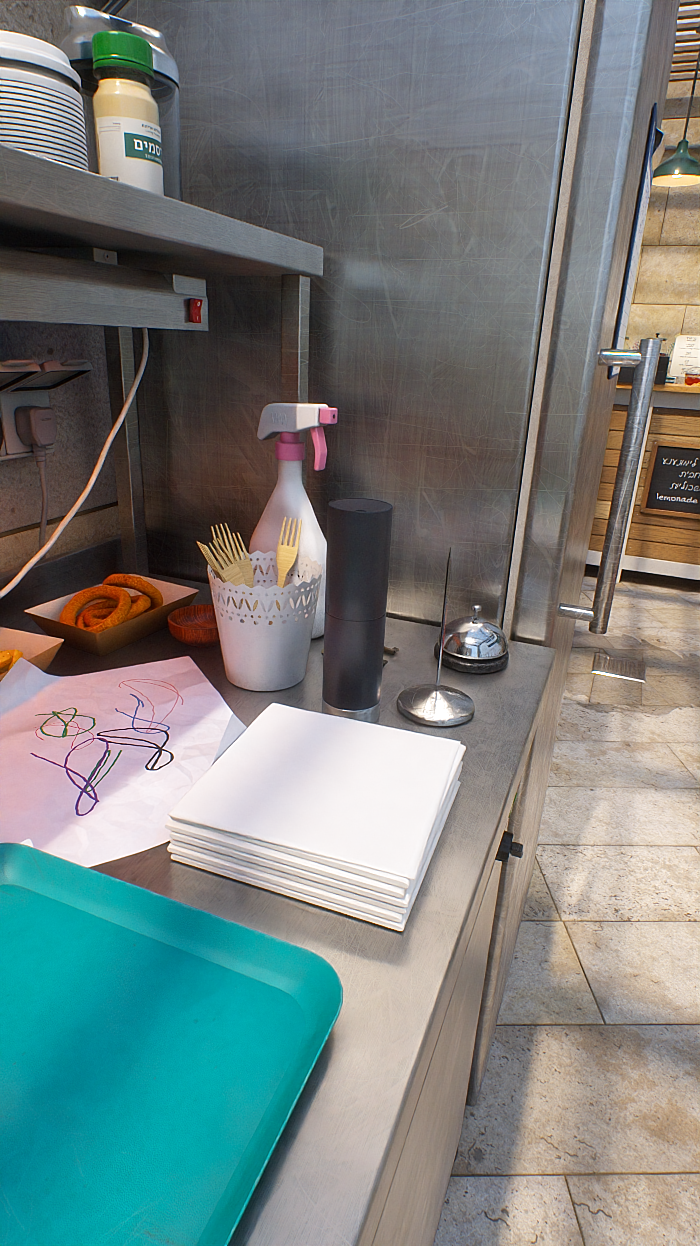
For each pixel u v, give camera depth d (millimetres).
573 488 789
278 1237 278
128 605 790
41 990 374
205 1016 364
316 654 796
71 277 550
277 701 689
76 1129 310
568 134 689
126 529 965
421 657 801
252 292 851
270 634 674
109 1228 276
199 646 796
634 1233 1052
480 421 799
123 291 603
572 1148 1161
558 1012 1399
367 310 806
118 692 691
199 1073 336
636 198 879
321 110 755
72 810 518
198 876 462
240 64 771
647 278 5299
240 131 794
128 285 609
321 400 863
